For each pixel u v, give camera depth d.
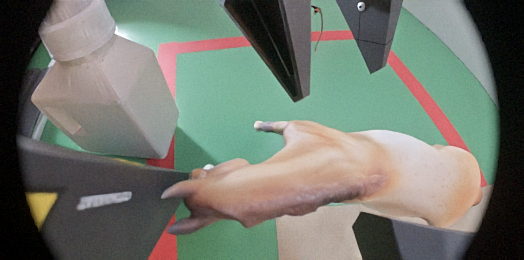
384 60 0.144
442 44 0.478
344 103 0.345
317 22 0.493
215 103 0.337
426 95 0.365
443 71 0.412
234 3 0.123
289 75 0.117
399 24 0.516
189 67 0.386
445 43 0.478
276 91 0.356
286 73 0.128
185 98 0.342
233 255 0.218
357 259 0.215
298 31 0.099
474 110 0.351
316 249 0.222
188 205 0.071
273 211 0.066
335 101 0.347
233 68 0.387
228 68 0.387
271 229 0.234
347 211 0.246
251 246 0.223
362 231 0.088
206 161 0.279
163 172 0.066
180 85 0.359
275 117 0.325
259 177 0.071
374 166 0.095
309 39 0.104
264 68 0.389
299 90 0.119
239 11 0.124
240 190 0.068
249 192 0.068
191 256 0.215
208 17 0.492
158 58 0.400
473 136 0.315
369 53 0.150
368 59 0.153
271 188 0.069
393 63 0.414
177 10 0.514
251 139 0.301
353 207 0.248
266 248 0.222
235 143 0.296
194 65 0.389
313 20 0.498
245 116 0.324
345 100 0.349
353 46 0.441
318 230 0.233
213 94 0.348
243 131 0.308
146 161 0.276
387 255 0.067
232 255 0.218
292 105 0.339
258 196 0.068
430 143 0.305
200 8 0.519
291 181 0.072
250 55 0.410
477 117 0.341
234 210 0.065
